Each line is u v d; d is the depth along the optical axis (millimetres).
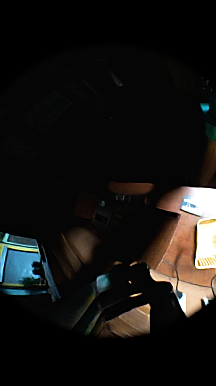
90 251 349
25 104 705
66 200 606
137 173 1422
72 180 1827
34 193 432
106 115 1986
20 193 362
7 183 294
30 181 406
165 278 206
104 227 435
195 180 678
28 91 566
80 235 494
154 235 175
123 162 1733
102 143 1631
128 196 403
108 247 449
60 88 1055
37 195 447
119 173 1696
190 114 949
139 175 1383
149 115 1736
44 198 484
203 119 189
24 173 372
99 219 476
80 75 1206
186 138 970
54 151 1443
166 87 1123
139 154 1523
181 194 316
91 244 425
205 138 282
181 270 192
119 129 1677
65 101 1279
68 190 612
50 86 870
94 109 1913
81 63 950
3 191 276
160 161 1199
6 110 447
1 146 651
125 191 527
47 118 1148
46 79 658
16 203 343
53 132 1335
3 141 655
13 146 828
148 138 1505
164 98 1575
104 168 2086
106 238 490
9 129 677
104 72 1722
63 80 983
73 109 1495
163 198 368
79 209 472
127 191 518
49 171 1434
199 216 235
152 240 173
